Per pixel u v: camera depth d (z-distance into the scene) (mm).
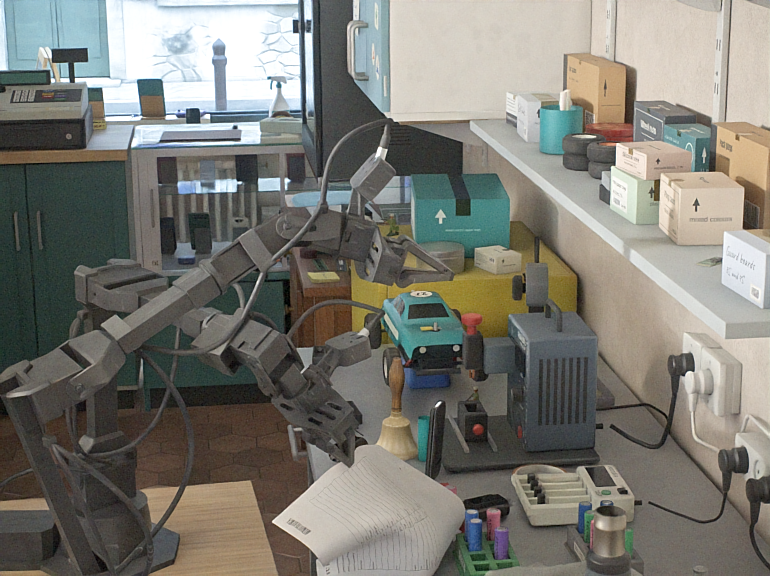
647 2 2546
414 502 1962
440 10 2869
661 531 2094
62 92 5048
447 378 2716
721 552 2025
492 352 2389
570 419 2348
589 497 2139
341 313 4718
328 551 1867
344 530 1881
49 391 1577
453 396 2669
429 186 3288
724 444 2251
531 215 3521
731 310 1548
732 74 2154
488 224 3161
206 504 2375
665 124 2231
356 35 3313
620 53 2722
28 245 5000
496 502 2130
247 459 4782
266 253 1683
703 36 2271
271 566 2152
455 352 2614
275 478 4623
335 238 1725
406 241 1747
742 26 2106
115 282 2011
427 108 2914
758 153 1857
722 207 1825
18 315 5053
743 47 2106
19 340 5075
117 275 2037
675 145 2165
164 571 2140
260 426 5081
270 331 1841
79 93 5052
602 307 2918
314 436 1932
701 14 2276
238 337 1852
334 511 1900
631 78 2659
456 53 2894
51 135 4907
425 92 2906
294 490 4529
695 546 2045
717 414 2173
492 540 2001
